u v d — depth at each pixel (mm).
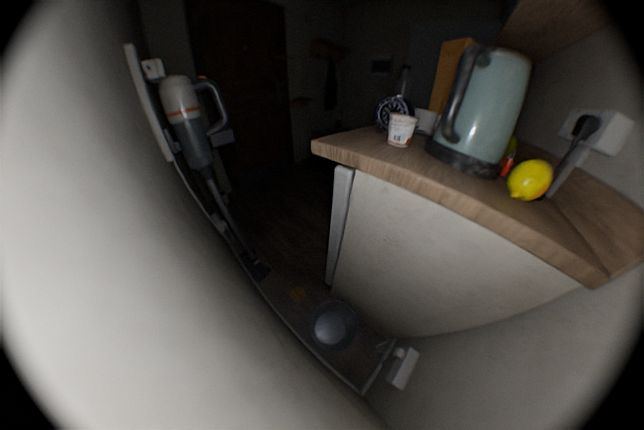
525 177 118
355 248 384
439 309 258
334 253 544
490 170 174
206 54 814
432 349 288
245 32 906
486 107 143
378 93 1894
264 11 875
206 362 60
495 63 106
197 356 58
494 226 130
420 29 970
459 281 198
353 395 283
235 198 1545
